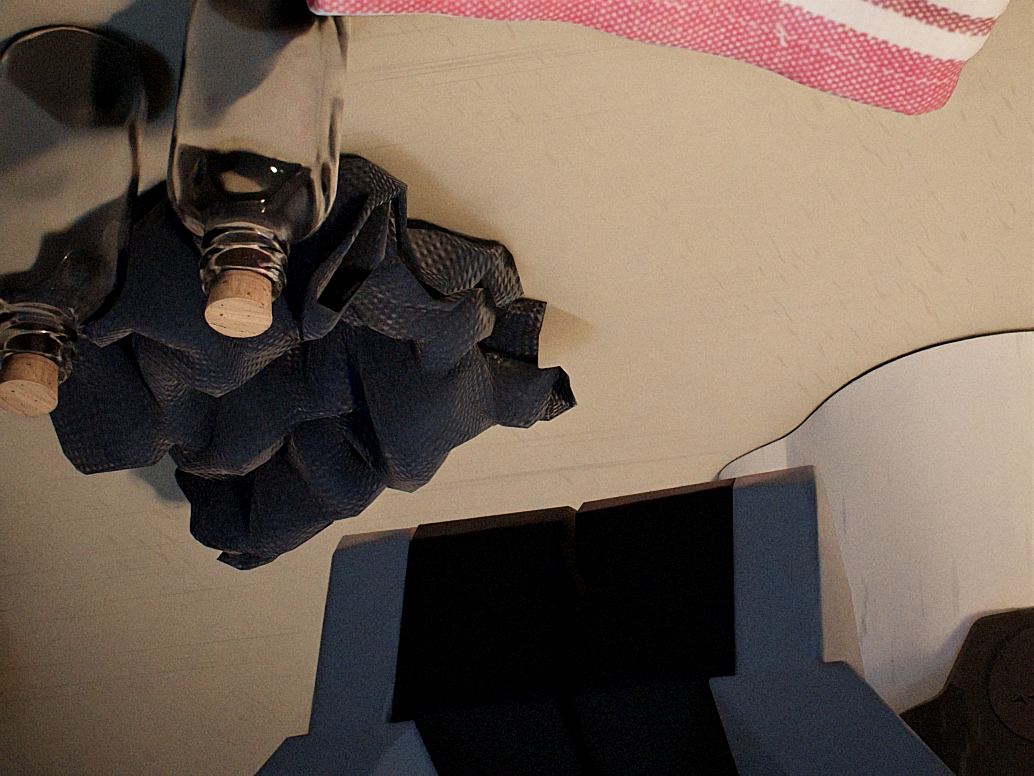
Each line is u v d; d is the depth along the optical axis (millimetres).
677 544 152
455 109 687
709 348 777
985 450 759
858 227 731
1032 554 742
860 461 783
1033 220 729
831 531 159
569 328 768
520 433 813
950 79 644
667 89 682
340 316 673
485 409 736
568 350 777
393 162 704
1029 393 763
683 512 154
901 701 744
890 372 781
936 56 635
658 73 677
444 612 152
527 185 713
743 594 148
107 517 850
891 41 633
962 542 750
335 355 730
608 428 811
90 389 747
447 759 149
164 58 669
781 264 744
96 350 739
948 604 744
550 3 622
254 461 744
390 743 145
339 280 685
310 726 148
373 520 853
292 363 741
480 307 718
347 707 148
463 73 675
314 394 733
